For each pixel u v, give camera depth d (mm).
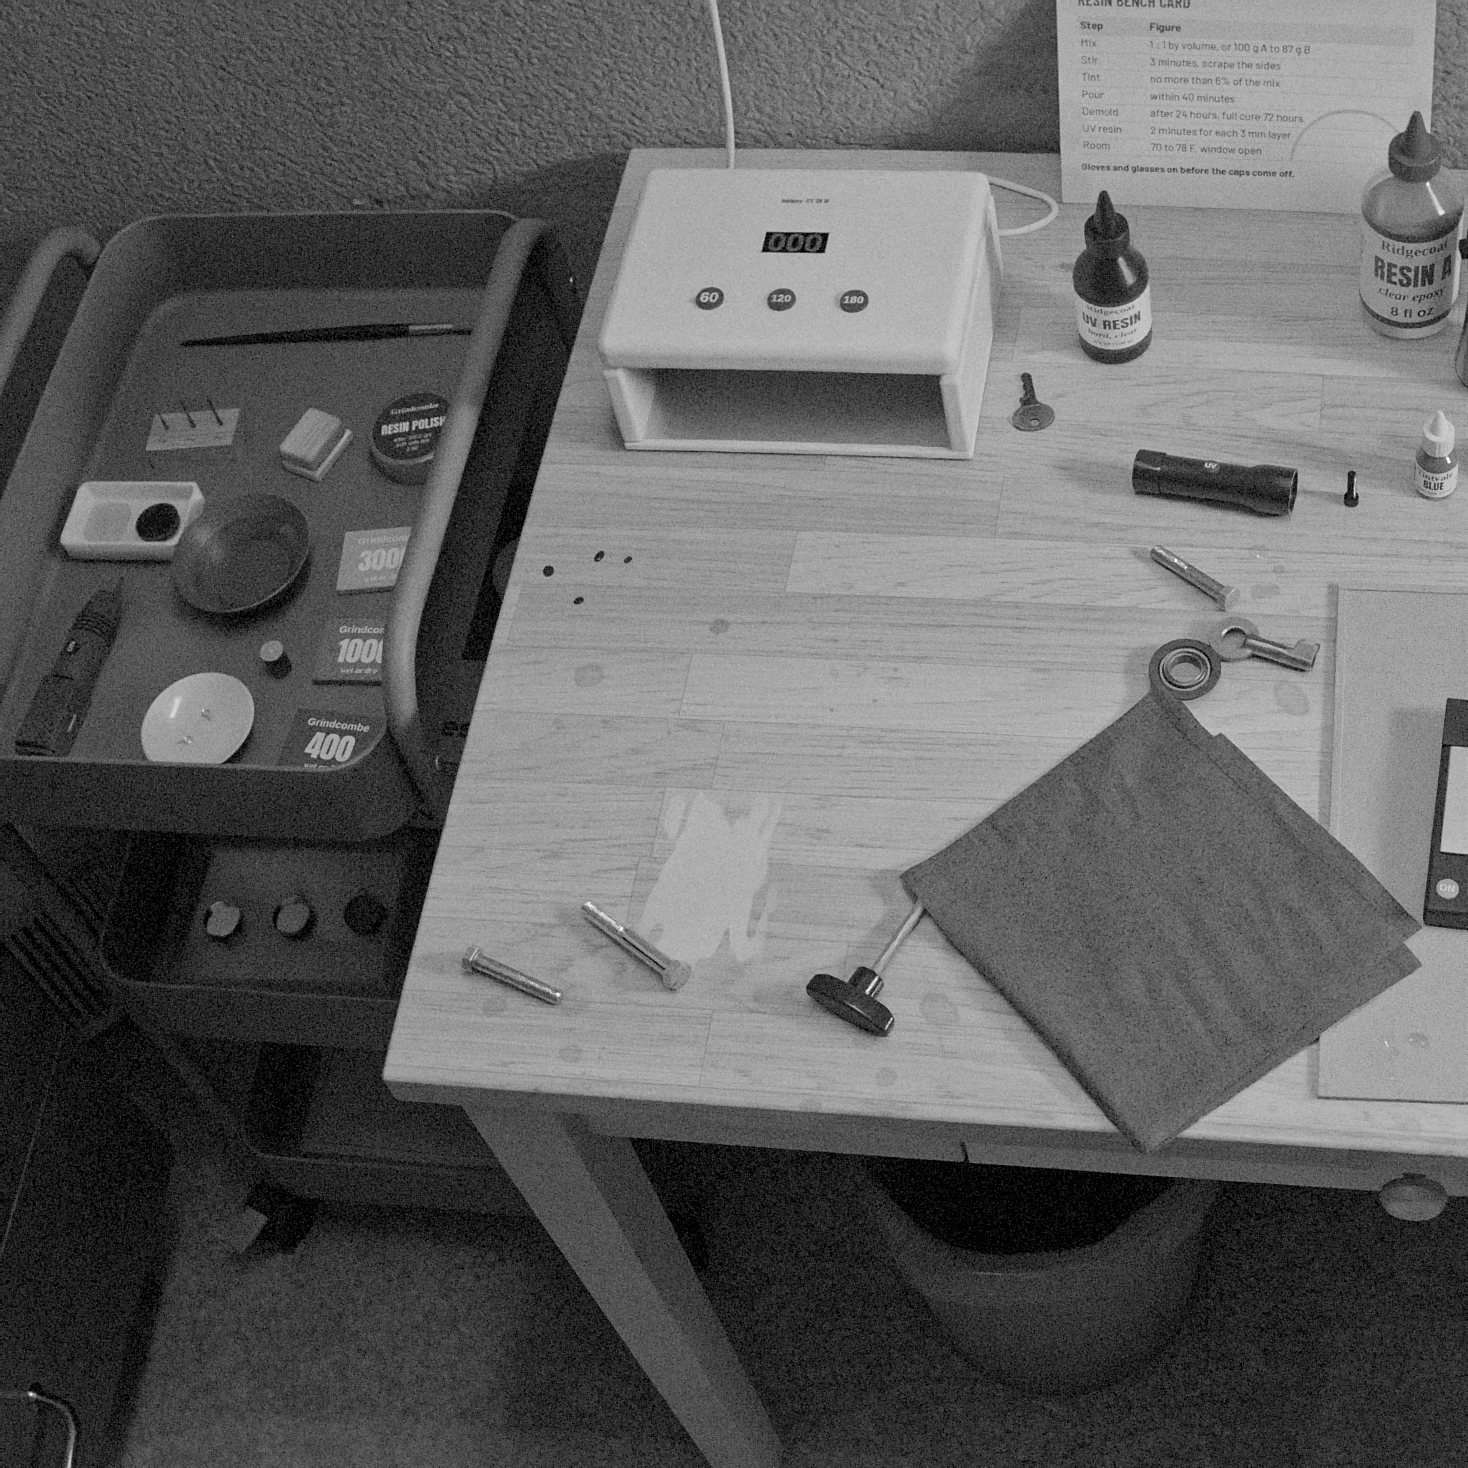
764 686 1366
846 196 1405
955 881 1300
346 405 1614
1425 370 1440
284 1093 2002
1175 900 1288
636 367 1379
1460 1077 1238
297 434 1577
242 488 1589
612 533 1419
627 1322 1625
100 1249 1830
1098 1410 1971
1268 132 1470
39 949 2064
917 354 1352
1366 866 1293
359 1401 2004
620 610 1394
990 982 1278
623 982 1289
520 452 1861
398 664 1378
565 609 1397
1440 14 1419
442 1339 2024
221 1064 2148
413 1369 2014
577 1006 1284
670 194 1414
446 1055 1276
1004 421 1439
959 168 1533
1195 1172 1359
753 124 1549
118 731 1508
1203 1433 1958
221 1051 2154
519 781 1347
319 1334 2031
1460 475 1405
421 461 1560
